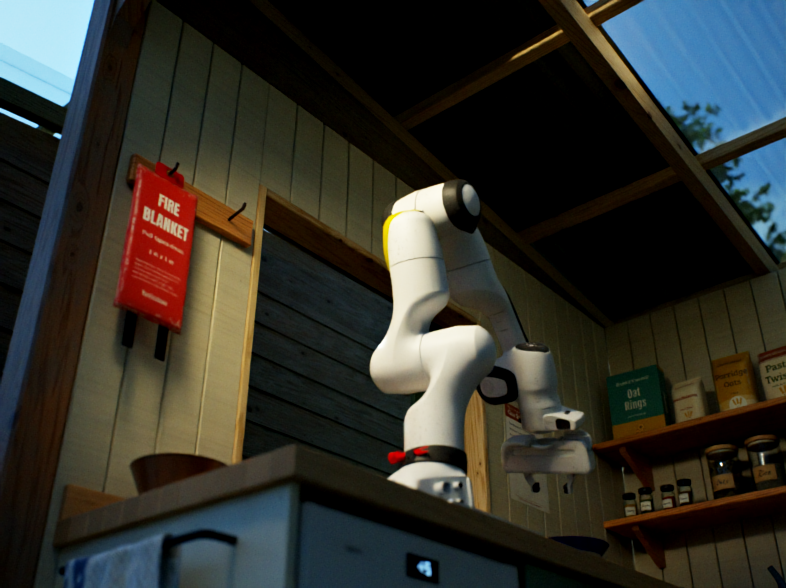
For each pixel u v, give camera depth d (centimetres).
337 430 321.5
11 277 237.8
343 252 230.9
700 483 293.4
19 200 247.4
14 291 238.0
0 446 141.9
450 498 150.5
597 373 323.6
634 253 329.4
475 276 185.8
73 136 173.5
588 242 324.0
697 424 278.8
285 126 223.7
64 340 154.0
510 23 247.3
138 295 162.2
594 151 287.1
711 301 316.5
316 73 242.5
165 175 179.1
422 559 126.6
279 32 235.0
